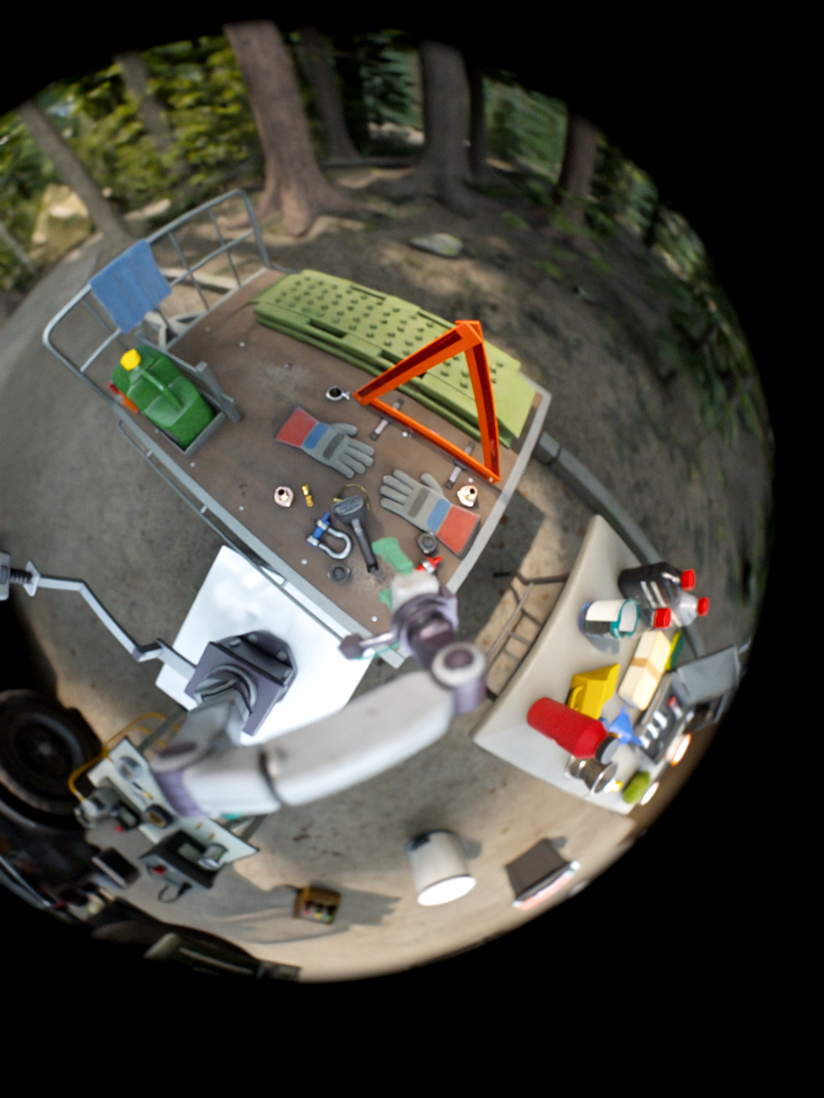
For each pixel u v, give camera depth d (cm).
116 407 97.1
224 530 141.2
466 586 113.8
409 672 107.6
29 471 190.1
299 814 90.6
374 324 74.6
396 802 85.5
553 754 31.0
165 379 69.9
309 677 74.1
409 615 26.2
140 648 55.5
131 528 151.5
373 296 83.4
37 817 42.7
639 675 25.6
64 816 51.1
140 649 55.1
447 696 16.5
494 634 104.5
